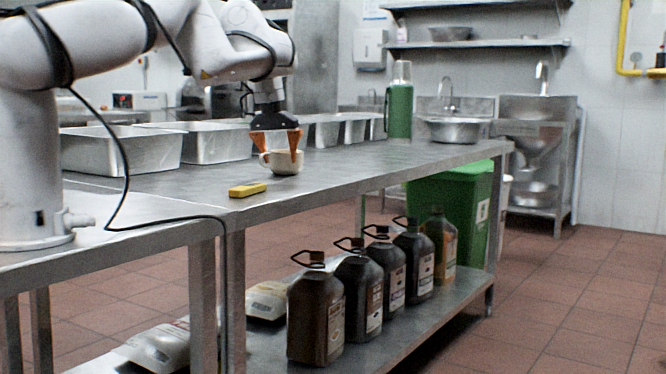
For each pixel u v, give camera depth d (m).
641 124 4.260
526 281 3.187
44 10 0.743
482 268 3.179
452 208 2.906
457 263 2.946
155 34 0.894
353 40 5.461
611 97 4.344
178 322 1.863
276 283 2.271
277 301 2.106
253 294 2.151
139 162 1.467
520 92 4.696
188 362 1.689
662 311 2.798
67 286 2.966
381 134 2.522
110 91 7.468
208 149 1.662
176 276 3.150
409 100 2.317
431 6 4.817
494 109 4.828
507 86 4.746
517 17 4.634
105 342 2.346
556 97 4.037
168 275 3.163
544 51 4.557
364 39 5.251
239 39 1.066
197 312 1.101
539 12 4.540
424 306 2.256
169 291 2.924
